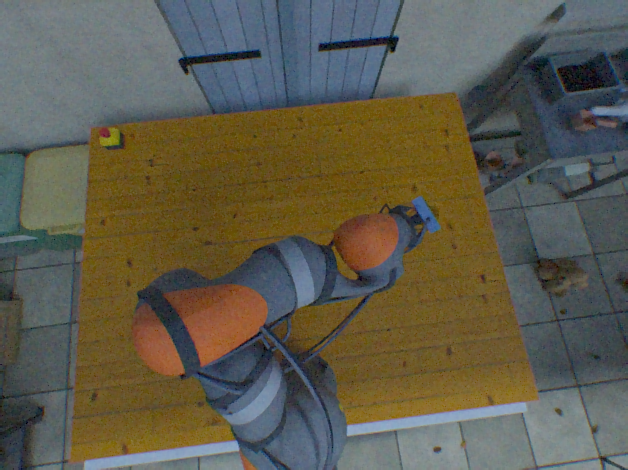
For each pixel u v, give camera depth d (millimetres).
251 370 477
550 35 1222
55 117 1317
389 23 1070
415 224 659
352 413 956
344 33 1086
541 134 1239
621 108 1152
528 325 1826
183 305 370
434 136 1192
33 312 1826
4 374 1746
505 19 1116
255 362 490
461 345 1007
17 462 1535
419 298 1043
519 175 1375
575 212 1997
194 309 367
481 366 991
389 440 1673
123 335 1008
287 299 457
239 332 397
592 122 1167
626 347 1797
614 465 1594
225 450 933
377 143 1184
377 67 1275
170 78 1185
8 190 1339
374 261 536
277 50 1122
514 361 996
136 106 1315
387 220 564
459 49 1232
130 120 1401
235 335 393
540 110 1215
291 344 1005
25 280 1872
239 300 399
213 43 1057
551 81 1192
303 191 1134
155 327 351
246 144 1180
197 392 968
